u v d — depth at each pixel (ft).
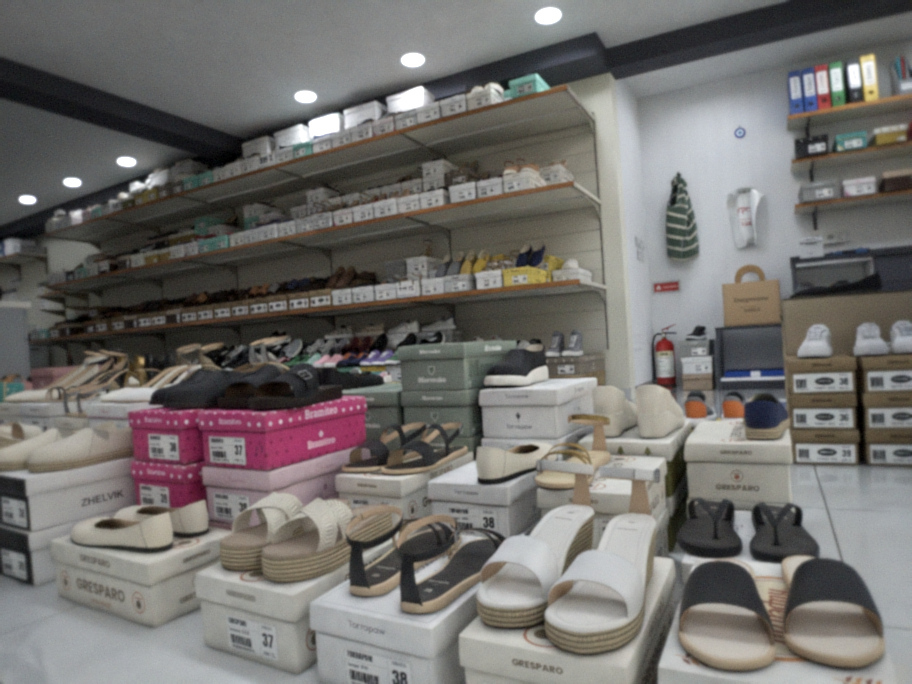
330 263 17.061
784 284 14.285
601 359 13.010
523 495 3.293
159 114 14.653
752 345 14.665
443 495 3.302
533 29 12.016
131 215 19.003
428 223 14.239
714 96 14.931
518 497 3.229
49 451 3.759
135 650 2.727
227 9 10.588
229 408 3.867
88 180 19.753
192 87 13.593
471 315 14.908
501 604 2.076
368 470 3.675
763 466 3.404
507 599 2.117
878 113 13.084
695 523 3.105
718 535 2.899
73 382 6.382
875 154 12.827
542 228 13.956
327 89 14.258
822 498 4.568
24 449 3.880
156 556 3.052
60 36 10.918
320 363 13.298
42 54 11.491
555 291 12.702
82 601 3.270
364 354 13.112
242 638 2.623
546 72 12.977
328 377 5.038
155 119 14.548
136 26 10.858
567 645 1.876
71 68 12.177
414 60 13.060
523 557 2.236
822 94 12.973
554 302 13.856
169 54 12.006
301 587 2.528
